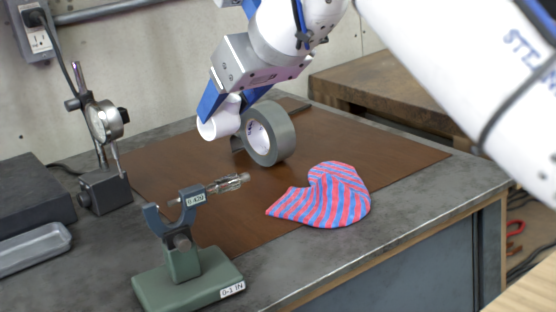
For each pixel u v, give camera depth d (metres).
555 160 0.319
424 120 1.179
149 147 1.174
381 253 0.775
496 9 0.331
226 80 0.728
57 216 0.926
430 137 1.275
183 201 0.694
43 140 1.169
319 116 1.197
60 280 0.805
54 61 1.140
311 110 1.233
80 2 1.136
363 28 1.514
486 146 0.358
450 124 1.126
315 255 0.774
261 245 0.812
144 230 0.892
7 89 1.110
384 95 1.259
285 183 0.959
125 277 0.789
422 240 0.876
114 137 0.810
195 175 1.031
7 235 0.894
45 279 0.812
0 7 1.069
